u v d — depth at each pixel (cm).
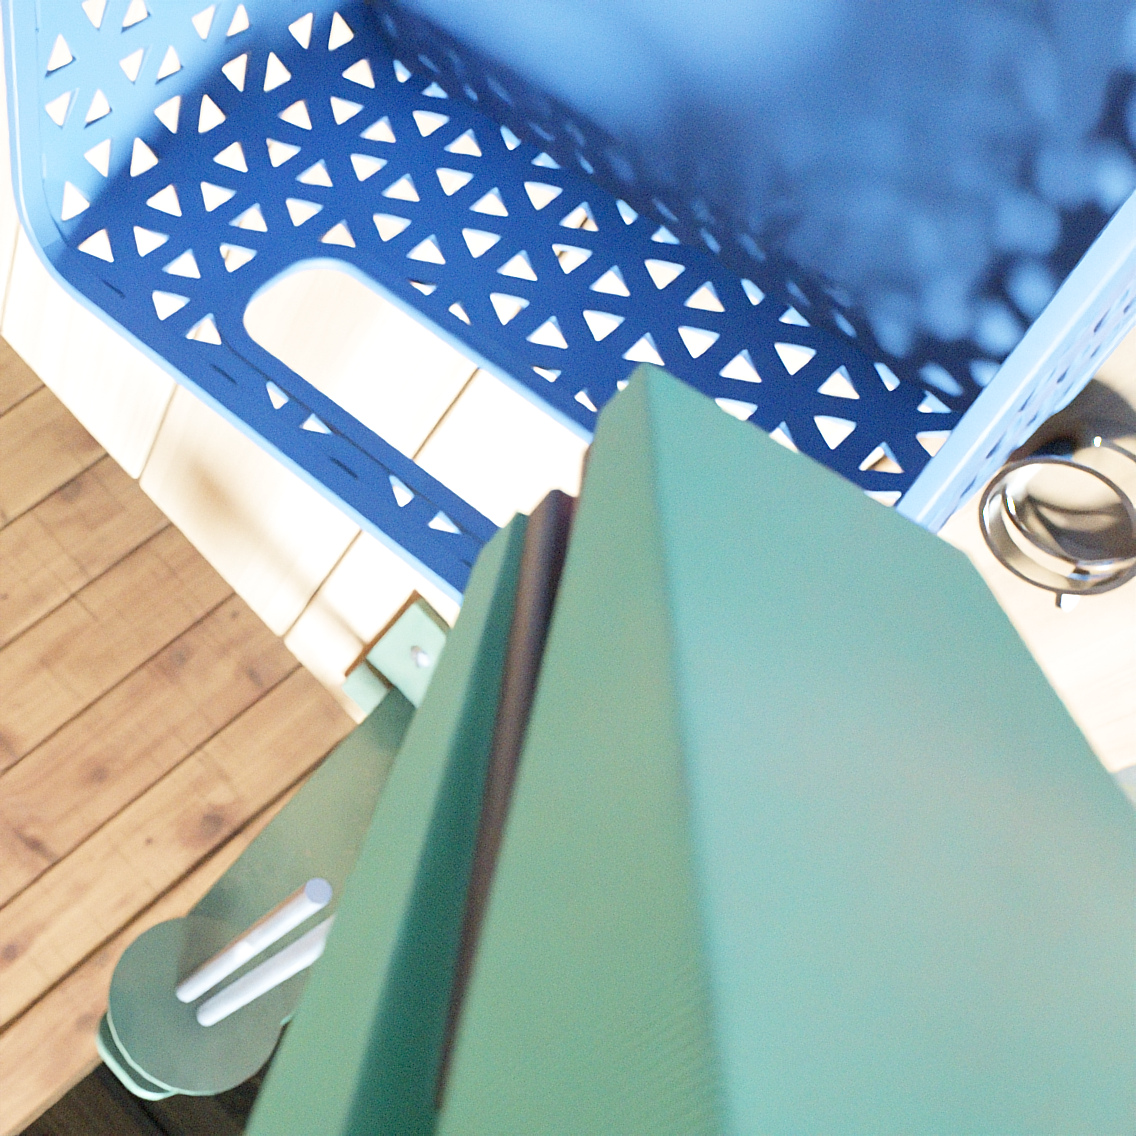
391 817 5.5
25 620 187.9
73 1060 170.5
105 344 57.2
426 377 44.1
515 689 5.3
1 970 174.2
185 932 49.7
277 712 189.2
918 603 5.1
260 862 52.3
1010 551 31.4
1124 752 33.7
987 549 33.2
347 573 54.0
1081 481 30.6
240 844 181.3
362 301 44.2
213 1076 48.4
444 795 5.1
